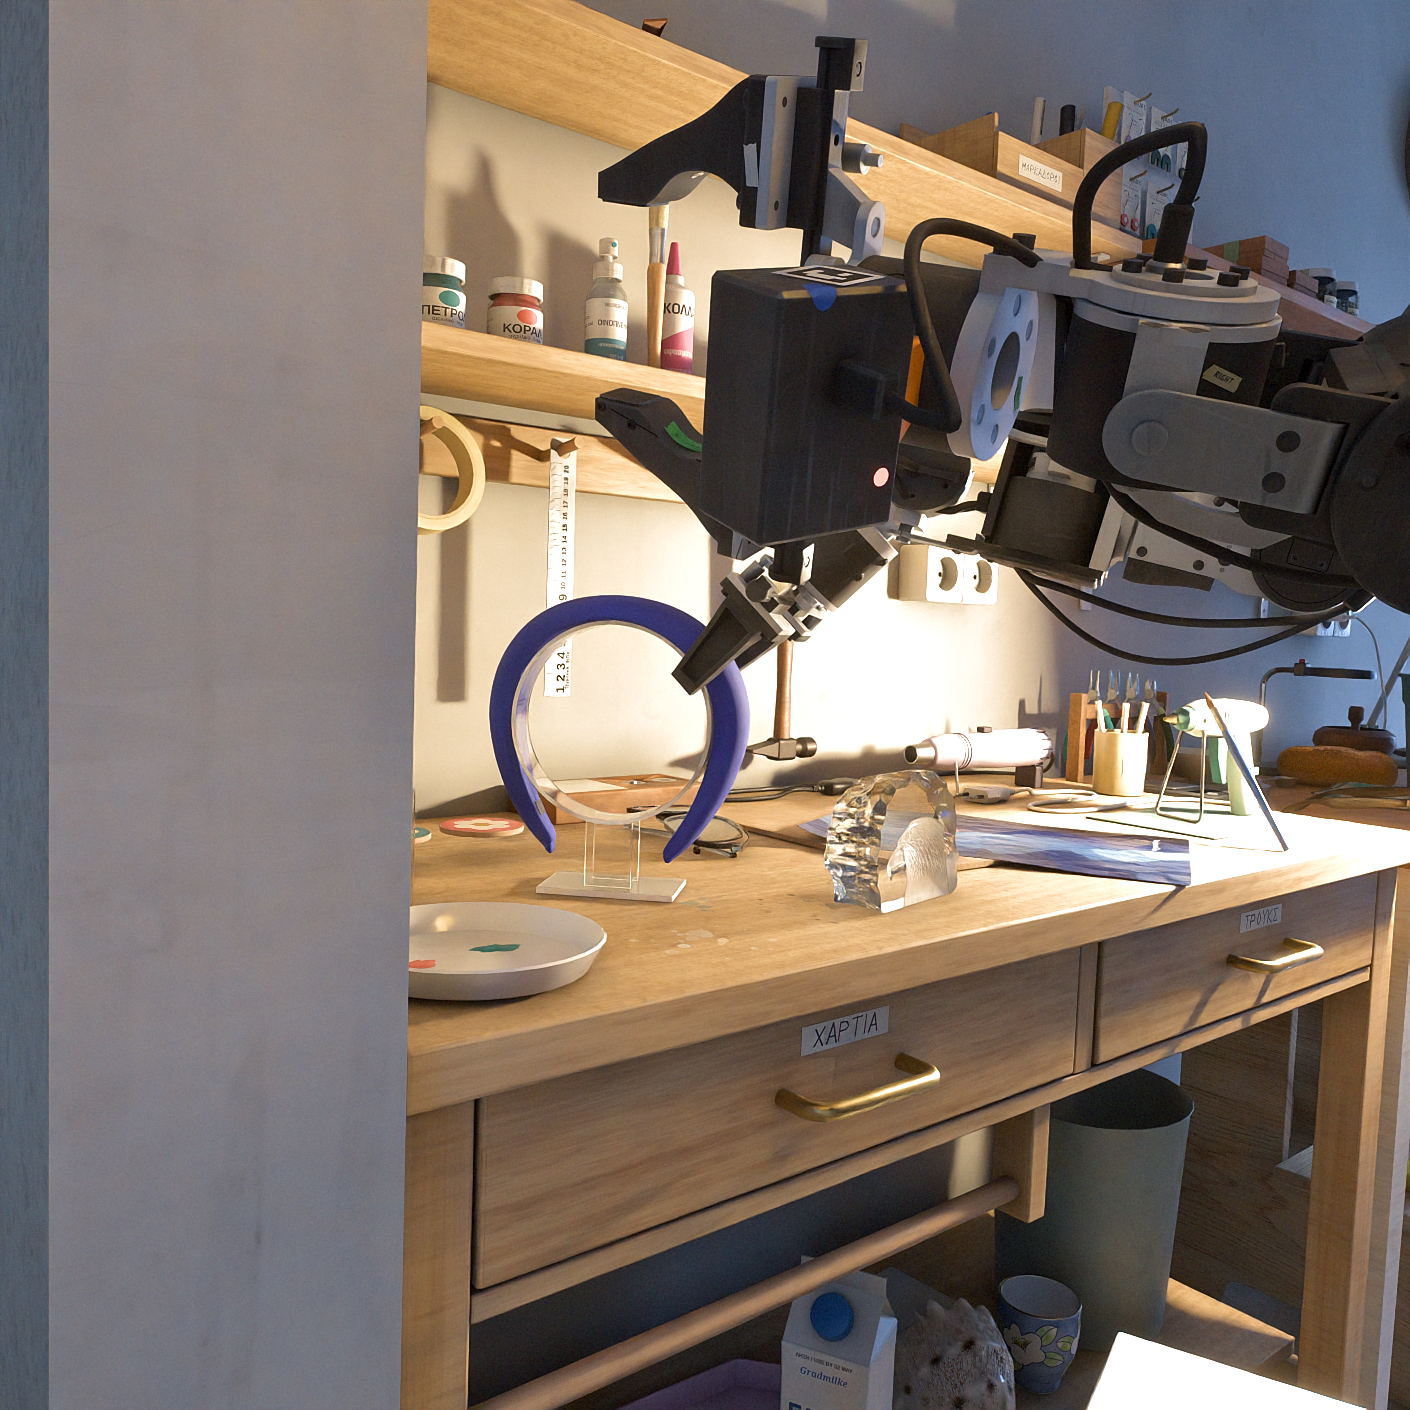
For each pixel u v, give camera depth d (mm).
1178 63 1676
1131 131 1499
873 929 707
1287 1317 1672
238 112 388
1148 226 1535
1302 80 1902
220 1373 415
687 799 1103
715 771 764
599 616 749
